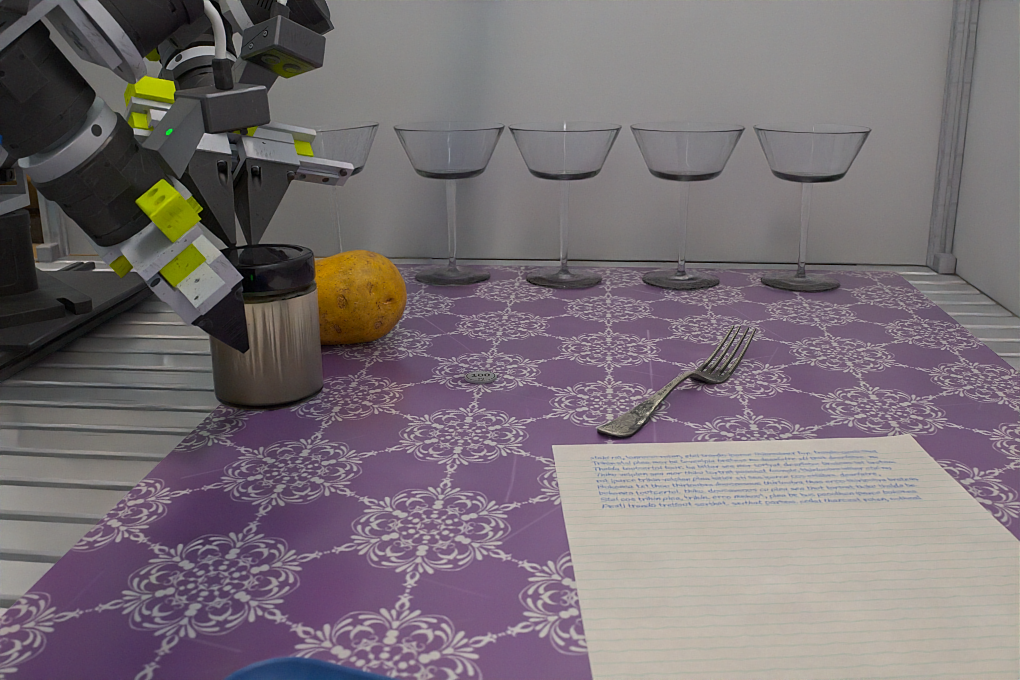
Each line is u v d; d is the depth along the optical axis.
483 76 1.020
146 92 0.661
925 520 0.480
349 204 1.073
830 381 0.679
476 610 0.410
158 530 0.478
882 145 1.002
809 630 0.392
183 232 0.520
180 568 0.443
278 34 0.649
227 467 0.549
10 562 0.452
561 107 1.022
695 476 0.532
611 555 0.451
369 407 0.638
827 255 1.041
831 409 0.628
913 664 0.369
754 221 1.038
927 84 0.980
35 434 0.603
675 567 0.439
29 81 0.476
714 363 0.701
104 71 1.055
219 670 0.370
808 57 0.984
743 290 0.924
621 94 1.012
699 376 0.668
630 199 1.043
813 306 0.868
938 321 0.820
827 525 0.477
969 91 0.960
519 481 0.530
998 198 0.888
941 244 1.011
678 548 0.456
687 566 0.440
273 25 0.652
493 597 0.419
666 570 0.437
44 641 0.387
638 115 1.017
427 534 0.474
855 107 0.994
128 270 0.566
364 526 0.482
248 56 0.668
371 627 0.398
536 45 1.006
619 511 0.494
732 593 0.419
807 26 0.975
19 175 0.817
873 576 0.430
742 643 0.384
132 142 0.540
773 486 0.519
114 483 0.537
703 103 1.007
